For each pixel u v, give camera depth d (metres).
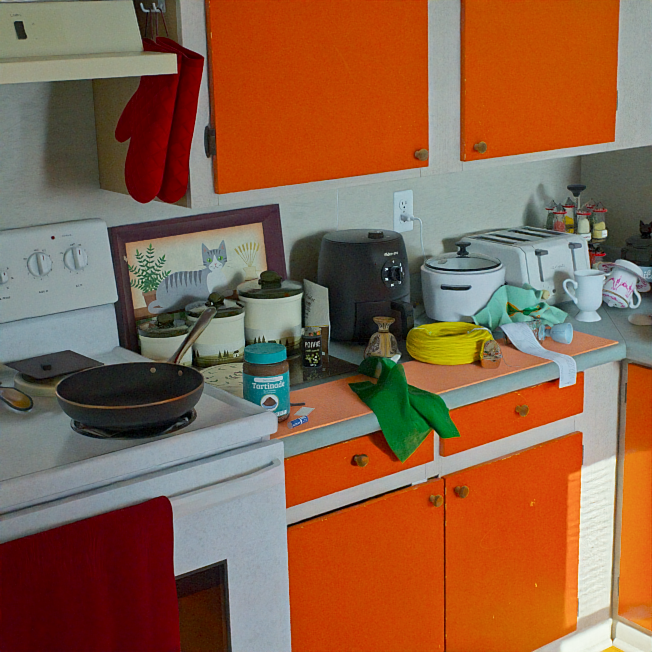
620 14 3.100
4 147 2.593
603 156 3.645
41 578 1.963
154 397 2.361
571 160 3.690
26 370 2.518
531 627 2.980
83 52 2.303
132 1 2.381
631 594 3.115
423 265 3.177
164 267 2.864
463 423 2.694
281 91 2.489
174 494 2.156
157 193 2.405
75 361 2.574
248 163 2.473
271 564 2.324
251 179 2.485
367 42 2.600
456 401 2.608
